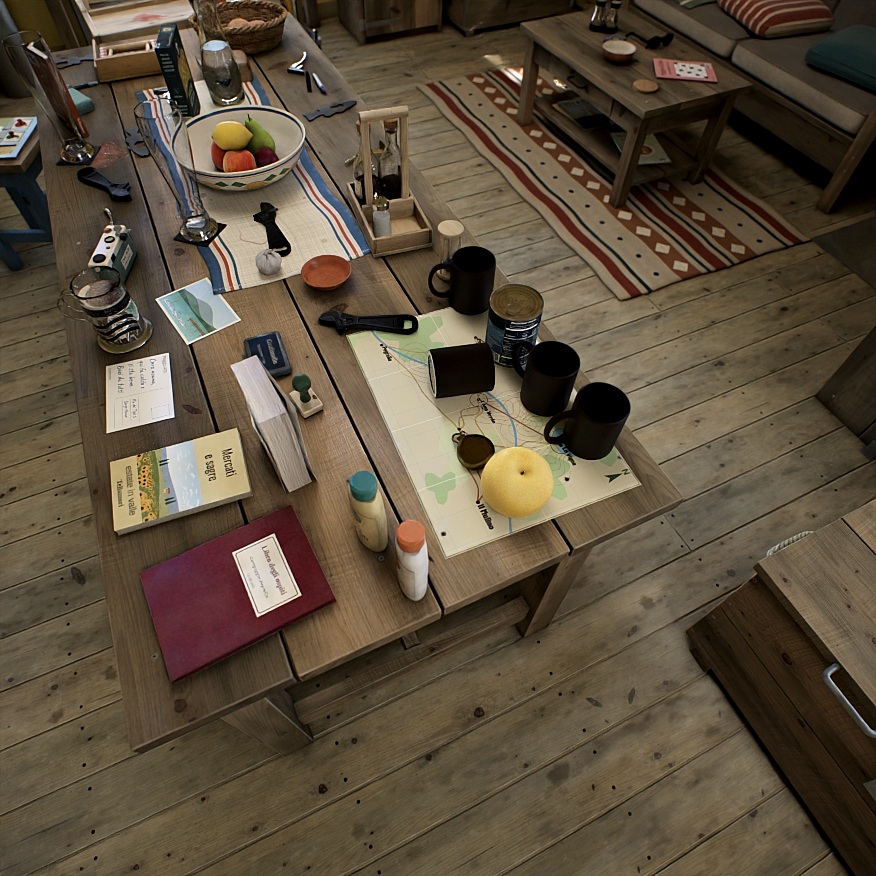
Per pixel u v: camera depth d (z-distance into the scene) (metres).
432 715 1.383
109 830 1.240
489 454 0.880
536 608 1.303
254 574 0.766
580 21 2.639
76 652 1.452
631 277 2.284
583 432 0.848
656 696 1.413
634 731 1.368
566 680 1.437
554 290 2.249
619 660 1.461
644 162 2.562
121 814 1.258
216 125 1.224
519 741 1.354
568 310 2.186
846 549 1.126
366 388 0.972
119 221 1.226
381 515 0.724
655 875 1.209
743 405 1.936
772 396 1.961
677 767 1.330
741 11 2.684
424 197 1.287
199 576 0.764
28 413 1.878
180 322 1.054
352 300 1.094
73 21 3.168
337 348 1.023
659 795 1.294
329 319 1.045
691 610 1.536
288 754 1.331
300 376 0.896
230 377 0.982
